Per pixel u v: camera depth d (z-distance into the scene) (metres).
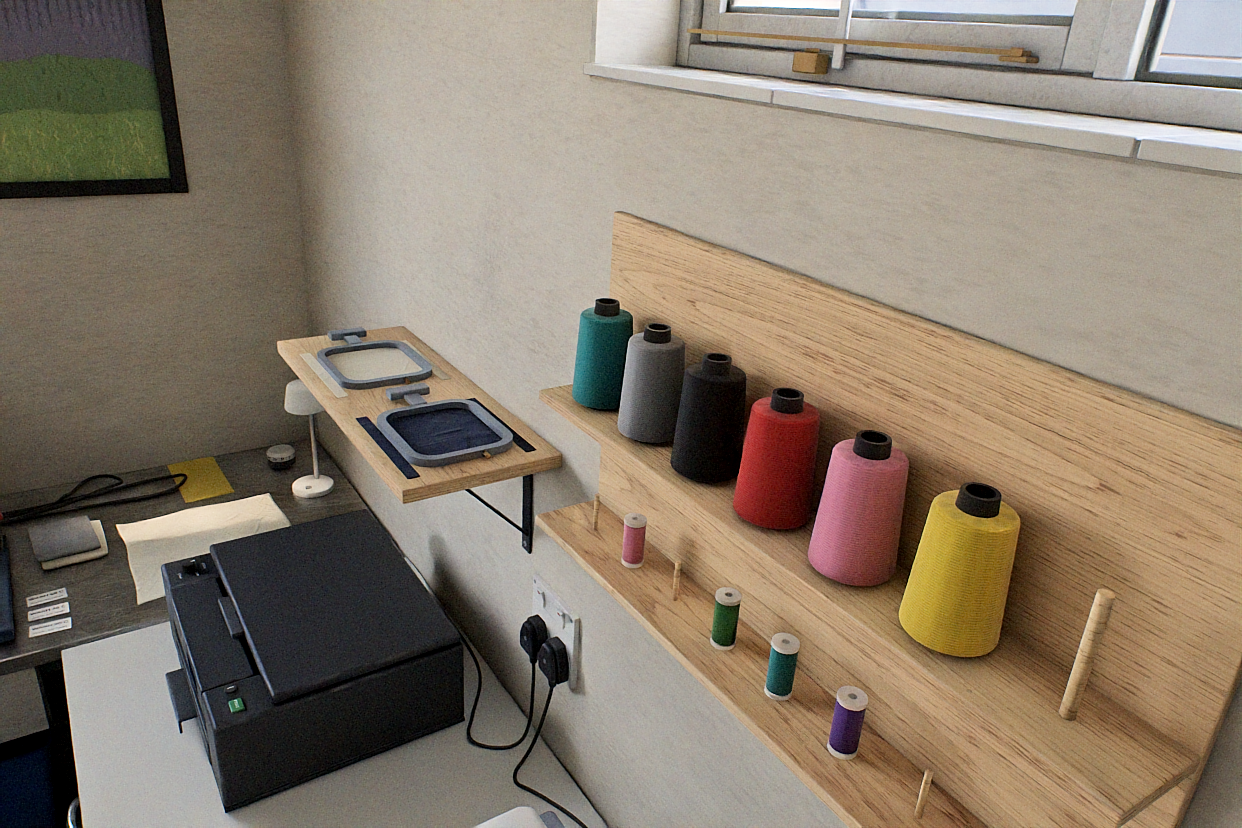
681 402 0.789
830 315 0.712
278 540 1.545
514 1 1.077
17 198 1.764
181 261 1.981
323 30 1.701
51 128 1.761
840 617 0.639
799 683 0.800
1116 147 0.511
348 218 1.777
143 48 1.795
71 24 1.720
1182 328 0.509
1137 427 0.525
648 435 0.856
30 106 1.731
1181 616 0.523
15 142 1.738
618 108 0.934
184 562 1.477
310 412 1.935
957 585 0.572
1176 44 2.184
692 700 1.014
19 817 1.788
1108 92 0.627
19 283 1.832
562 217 1.071
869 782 0.699
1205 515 0.502
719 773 0.993
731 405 0.769
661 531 0.979
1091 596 0.567
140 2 1.766
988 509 0.566
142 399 2.041
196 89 1.878
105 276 1.911
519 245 1.178
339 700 1.257
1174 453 0.510
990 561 0.563
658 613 0.882
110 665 1.481
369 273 1.727
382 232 1.622
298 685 1.223
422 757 1.337
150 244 1.935
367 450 1.154
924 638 0.594
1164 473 0.517
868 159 0.673
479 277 1.302
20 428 1.929
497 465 1.133
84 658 1.493
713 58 0.962
